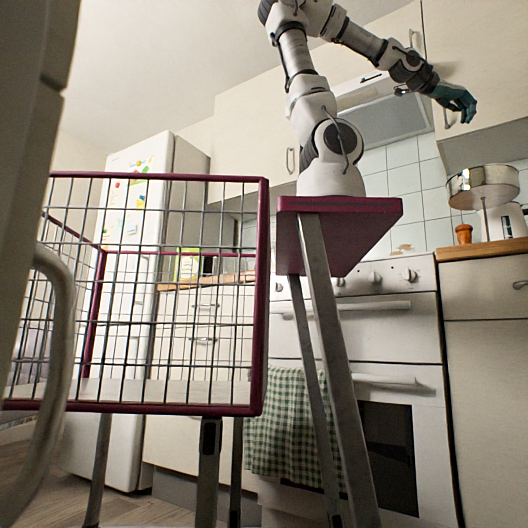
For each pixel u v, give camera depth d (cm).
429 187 167.6
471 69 137.9
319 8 89.1
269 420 111.2
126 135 295.7
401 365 101.1
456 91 101.7
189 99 251.9
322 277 58.4
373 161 186.3
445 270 102.6
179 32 199.1
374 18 187.8
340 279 115.9
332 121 76.6
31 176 13.8
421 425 95.0
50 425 17.0
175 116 270.3
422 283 103.6
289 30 84.4
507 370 89.4
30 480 16.2
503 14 136.6
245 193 188.0
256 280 58.0
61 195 283.2
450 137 136.7
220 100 216.6
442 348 100.5
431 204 165.3
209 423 53.0
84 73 230.3
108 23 195.0
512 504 83.9
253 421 117.6
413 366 99.4
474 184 103.5
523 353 88.5
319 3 89.7
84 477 160.8
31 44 12.4
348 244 77.7
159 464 143.7
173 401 55.9
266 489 114.4
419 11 156.2
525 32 131.0
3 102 11.4
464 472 89.4
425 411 95.3
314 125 77.2
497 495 85.4
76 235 95.7
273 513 114.4
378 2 179.4
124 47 209.8
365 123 167.3
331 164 72.3
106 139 301.9
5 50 11.8
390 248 170.8
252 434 116.8
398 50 95.1
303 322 103.0
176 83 237.3
